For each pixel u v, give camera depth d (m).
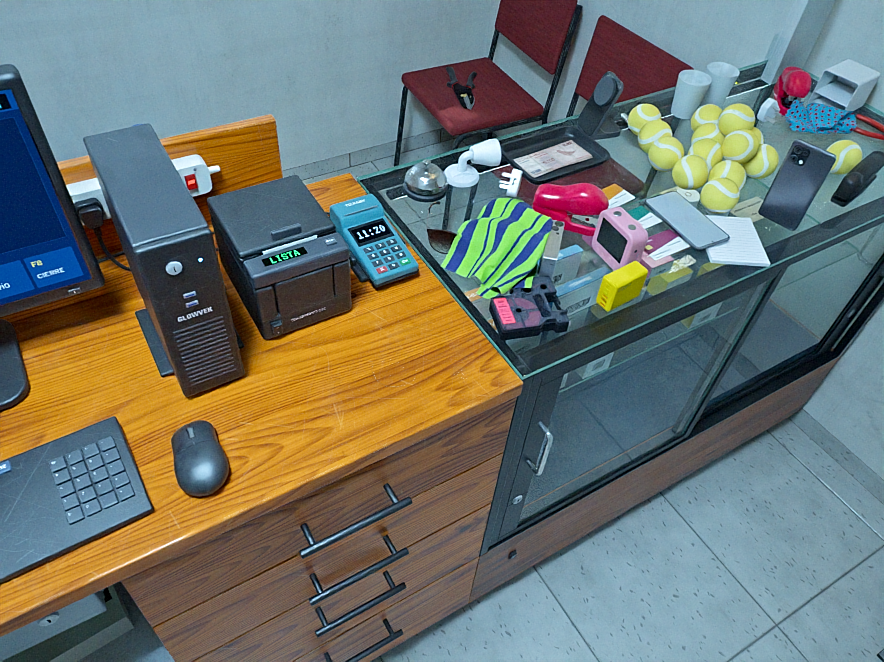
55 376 0.957
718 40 1.945
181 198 0.810
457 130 2.393
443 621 1.696
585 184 1.199
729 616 1.751
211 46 2.320
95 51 2.149
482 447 1.087
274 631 1.143
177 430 0.887
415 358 1.019
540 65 2.473
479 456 1.104
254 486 0.862
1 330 0.986
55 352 0.985
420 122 2.999
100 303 1.054
